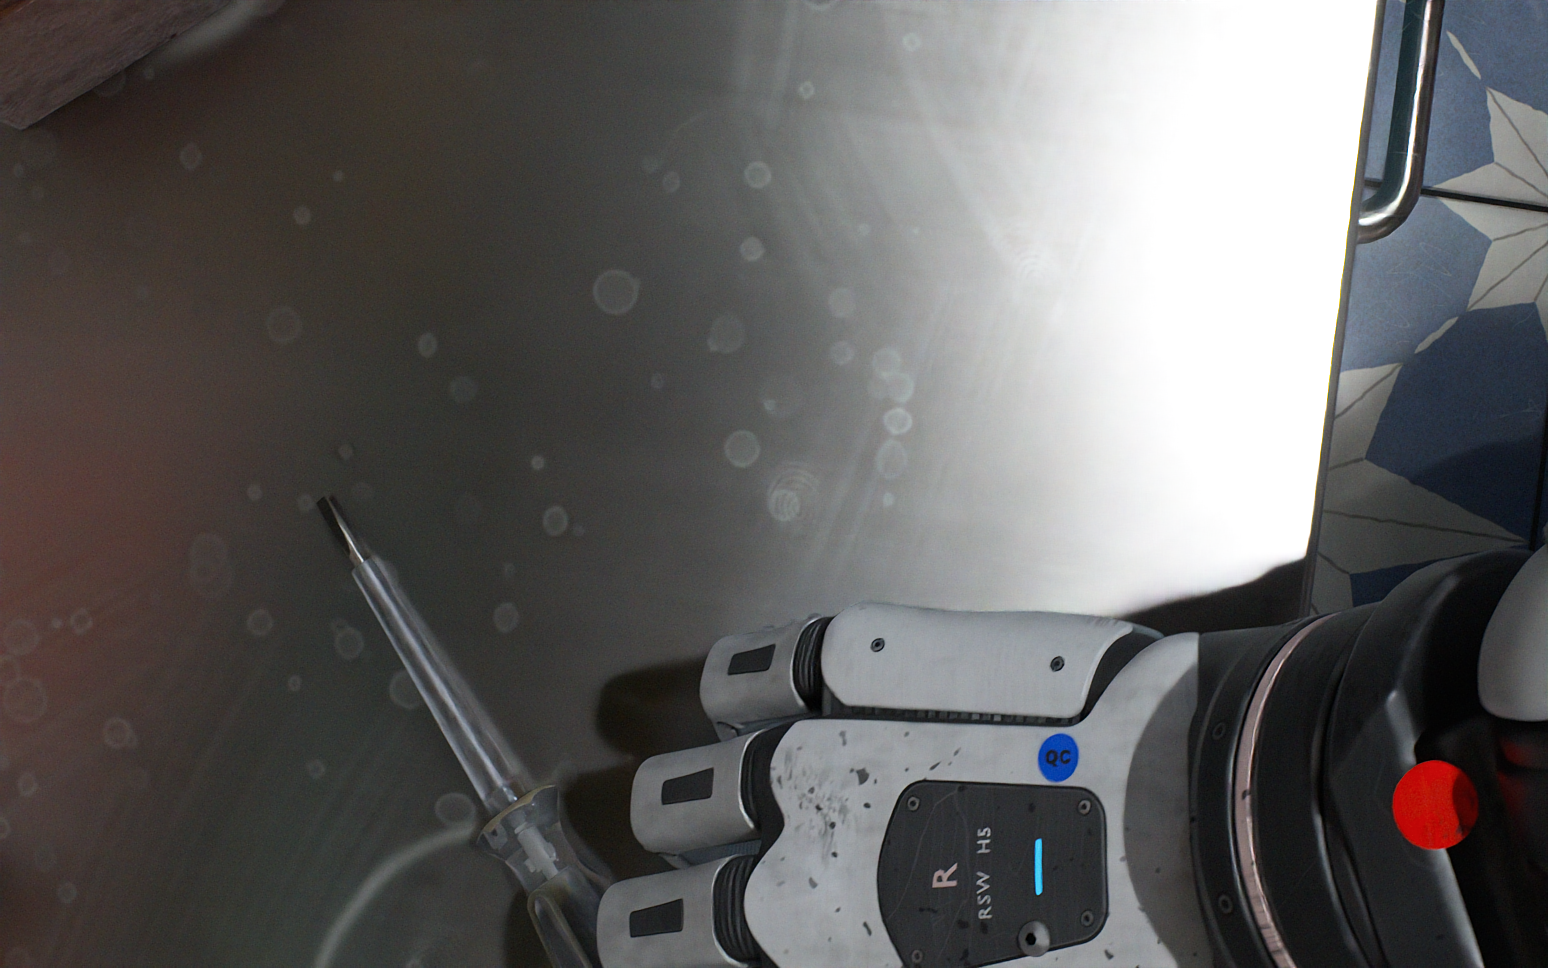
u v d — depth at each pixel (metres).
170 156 0.650
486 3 0.650
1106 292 0.650
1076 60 0.650
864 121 0.650
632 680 0.650
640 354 0.650
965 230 0.650
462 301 0.650
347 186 0.650
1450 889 0.429
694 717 0.650
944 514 0.650
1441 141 1.510
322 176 0.650
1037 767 0.496
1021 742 0.499
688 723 0.650
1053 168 0.650
